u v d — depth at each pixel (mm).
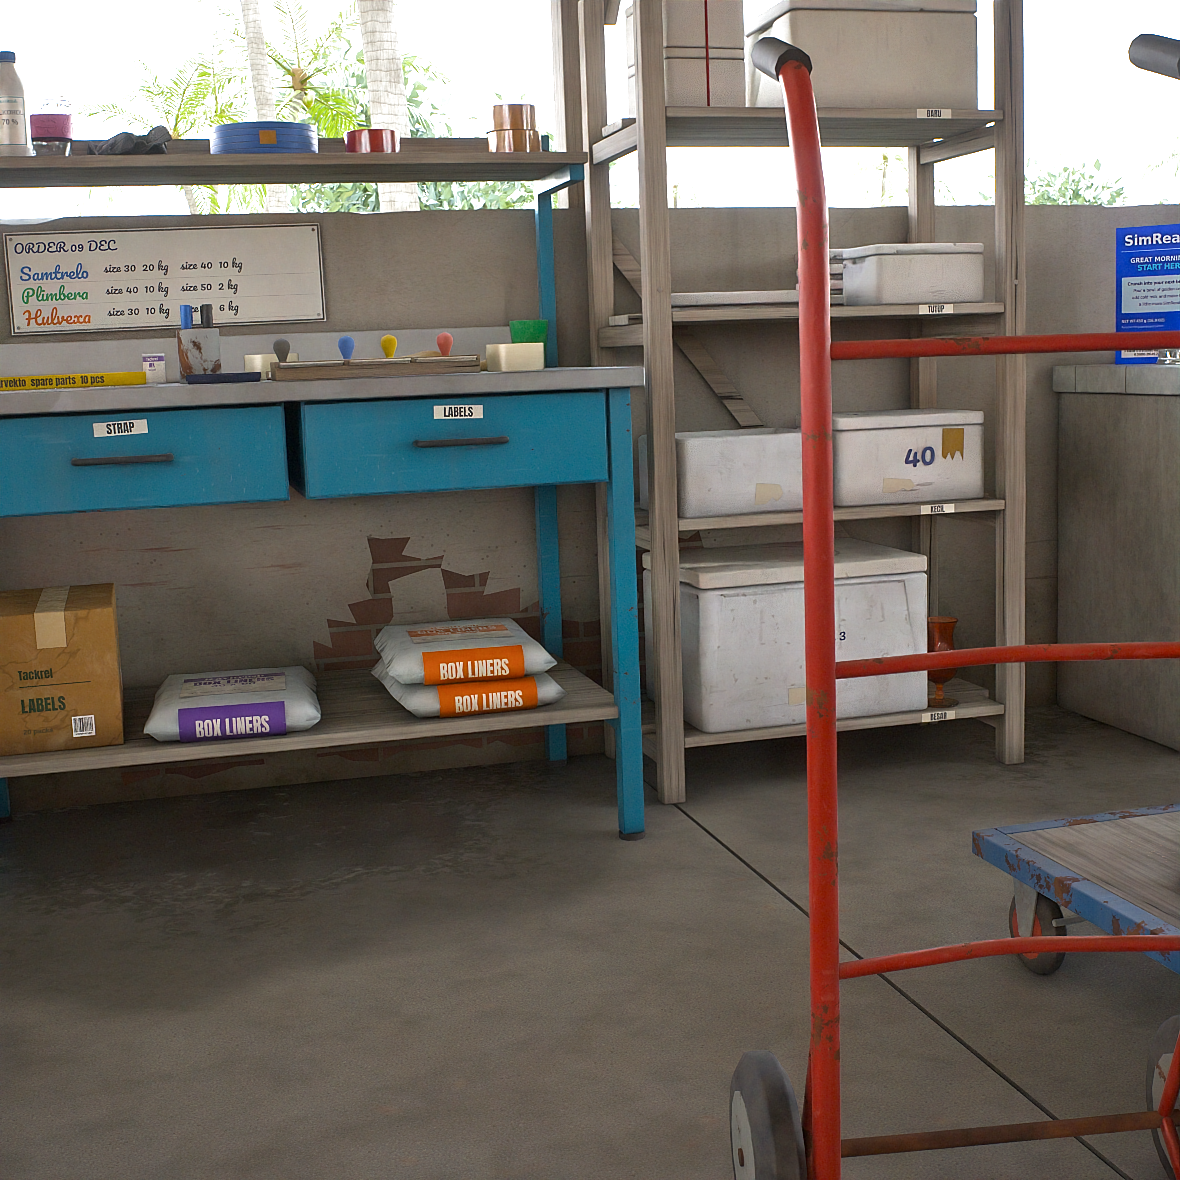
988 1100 1847
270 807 3201
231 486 2625
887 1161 1717
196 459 2605
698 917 2491
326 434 2656
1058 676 3802
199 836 3018
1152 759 3310
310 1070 1995
